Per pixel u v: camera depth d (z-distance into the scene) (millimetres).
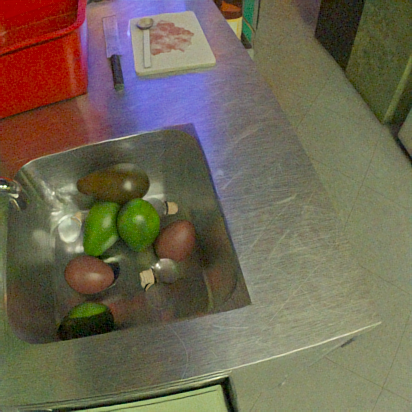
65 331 489
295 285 427
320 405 1121
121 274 587
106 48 651
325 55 2068
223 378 394
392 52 1458
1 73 488
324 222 468
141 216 529
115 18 717
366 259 1381
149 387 375
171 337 399
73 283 528
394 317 1262
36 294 508
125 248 610
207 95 587
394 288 1319
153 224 544
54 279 581
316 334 398
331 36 1978
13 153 535
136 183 550
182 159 589
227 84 602
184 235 546
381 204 1508
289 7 2417
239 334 400
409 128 1541
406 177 1587
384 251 1397
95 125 557
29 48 466
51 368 379
